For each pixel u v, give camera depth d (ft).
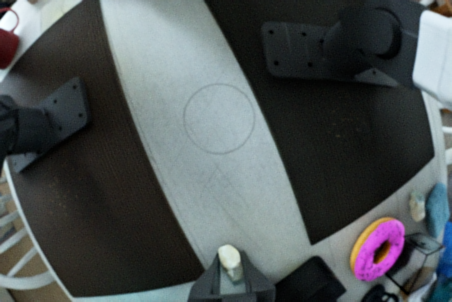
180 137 0.720
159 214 0.746
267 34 0.635
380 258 0.725
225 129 0.718
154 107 0.707
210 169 0.733
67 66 0.674
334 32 0.522
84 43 0.662
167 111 0.710
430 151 0.721
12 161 0.684
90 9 0.640
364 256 0.673
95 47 0.666
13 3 2.396
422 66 0.230
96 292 0.803
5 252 3.562
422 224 0.778
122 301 0.814
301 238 0.767
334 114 0.704
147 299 0.808
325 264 0.710
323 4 0.645
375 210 0.759
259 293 0.502
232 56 0.687
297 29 0.630
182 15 0.664
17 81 0.669
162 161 0.730
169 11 0.661
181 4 0.657
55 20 0.642
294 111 0.703
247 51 0.679
